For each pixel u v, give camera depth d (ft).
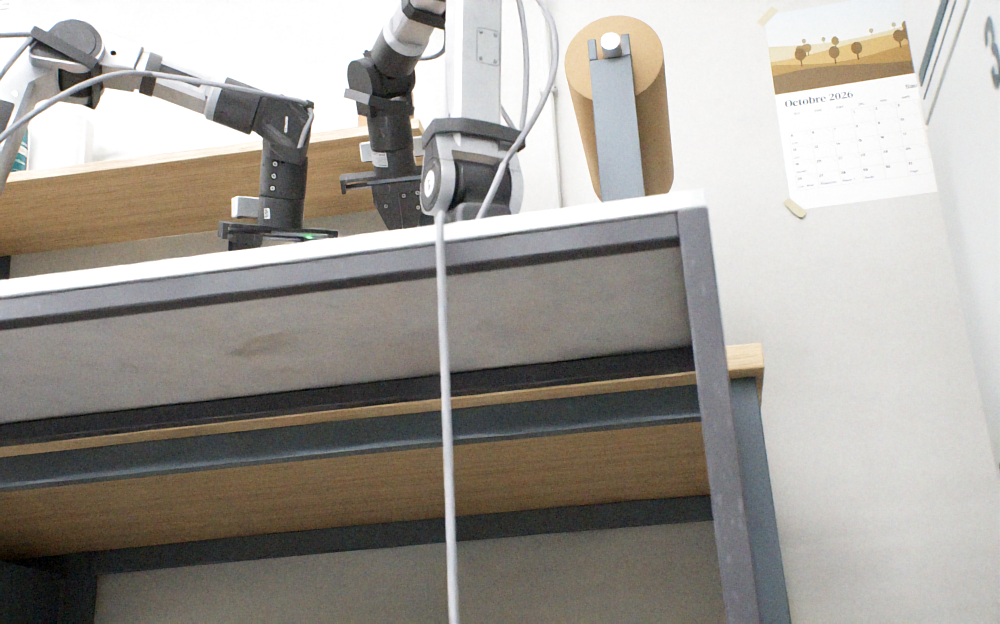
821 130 7.222
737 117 7.366
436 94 7.847
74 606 6.903
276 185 4.758
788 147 7.225
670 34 7.656
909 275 6.822
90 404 4.434
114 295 3.349
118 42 4.627
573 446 5.281
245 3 8.395
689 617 6.418
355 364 4.154
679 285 3.597
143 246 7.881
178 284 3.320
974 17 3.216
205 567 7.043
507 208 3.743
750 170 7.230
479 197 3.820
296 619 6.831
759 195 7.163
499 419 4.550
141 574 7.106
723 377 2.913
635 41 5.565
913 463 6.469
